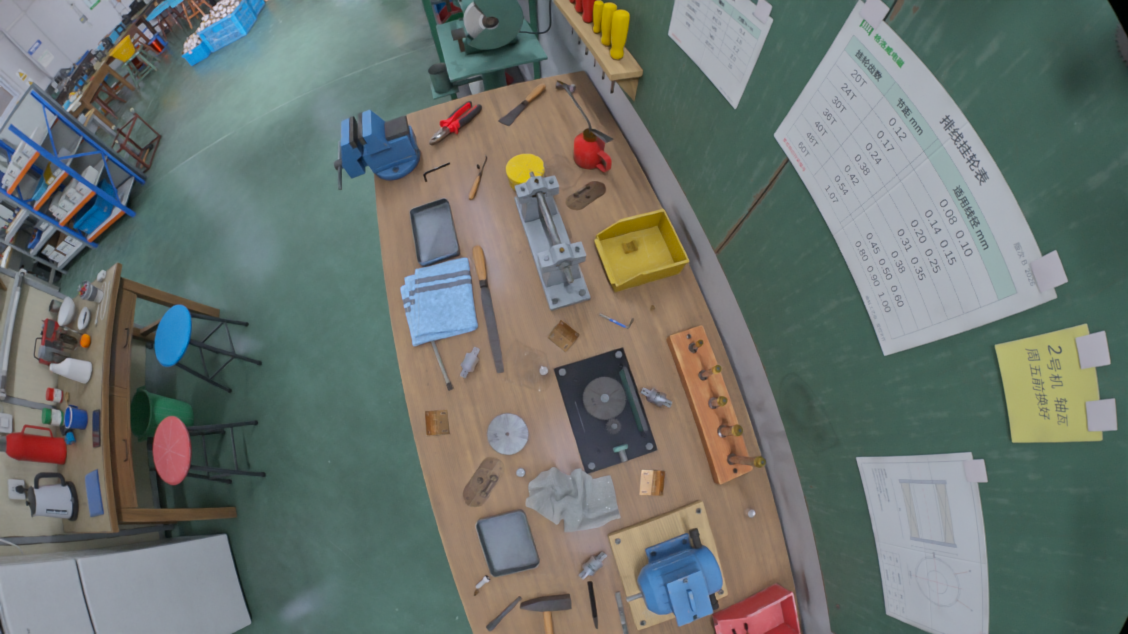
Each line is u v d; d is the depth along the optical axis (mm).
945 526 230
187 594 961
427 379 769
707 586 515
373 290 1732
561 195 880
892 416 314
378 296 1722
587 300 802
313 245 1830
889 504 321
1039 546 112
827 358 418
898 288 279
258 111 2255
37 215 1361
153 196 2127
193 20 3426
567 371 752
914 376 277
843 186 314
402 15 2485
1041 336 129
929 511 256
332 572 1359
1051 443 119
